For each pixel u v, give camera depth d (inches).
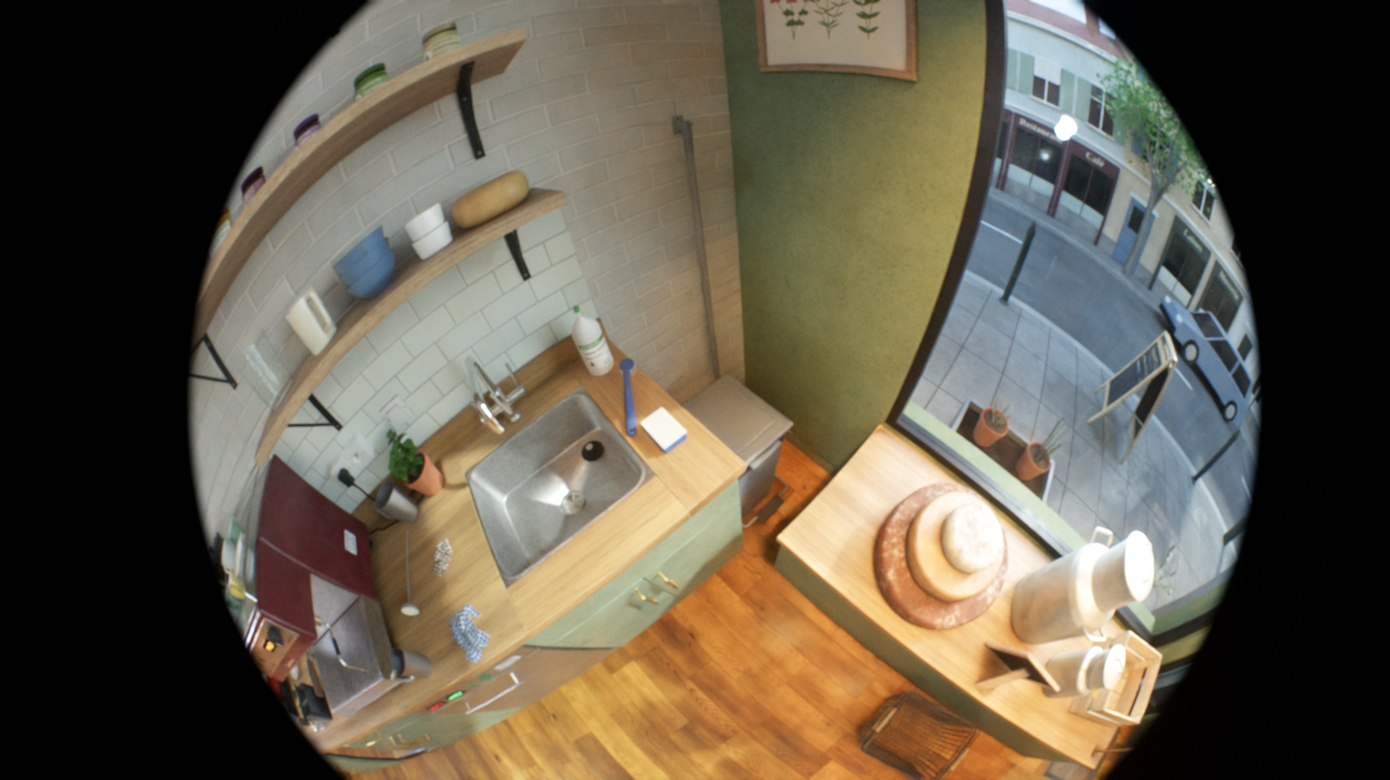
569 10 12.50
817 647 44.64
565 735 33.79
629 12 15.72
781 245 41.13
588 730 35.16
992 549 24.95
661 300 43.86
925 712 31.72
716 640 47.04
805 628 47.09
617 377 35.89
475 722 24.72
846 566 34.53
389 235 15.94
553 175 24.47
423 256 15.93
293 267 8.59
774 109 27.43
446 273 22.29
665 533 25.28
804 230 36.75
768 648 45.49
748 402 48.45
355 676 8.93
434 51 6.30
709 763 31.90
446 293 23.29
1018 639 23.21
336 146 5.51
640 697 40.31
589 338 32.19
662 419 30.24
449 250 15.63
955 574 26.22
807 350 50.17
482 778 21.59
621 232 33.77
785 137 29.36
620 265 36.34
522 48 13.25
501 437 31.77
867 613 30.58
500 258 25.71
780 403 65.41
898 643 28.46
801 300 44.78
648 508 26.19
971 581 25.32
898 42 13.34
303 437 14.35
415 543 23.36
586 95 20.75
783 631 47.18
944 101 15.26
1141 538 11.81
